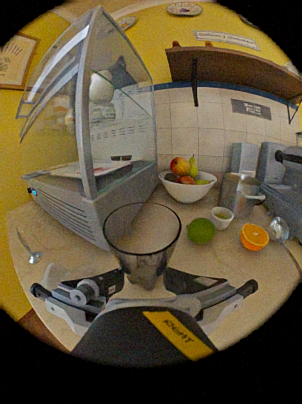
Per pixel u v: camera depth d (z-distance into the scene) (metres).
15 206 0.330
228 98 0.340
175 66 0.295
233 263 0.115
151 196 0.456
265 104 0.236
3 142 0.242
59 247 0.179
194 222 0.197
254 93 0.249
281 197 0.147
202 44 0.248
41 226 0.235
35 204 0.368
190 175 0.379
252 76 0.170
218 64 0.208
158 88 0.466
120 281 0.084
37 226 0.230
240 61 0.133
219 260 0.135
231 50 0.112
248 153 0.294
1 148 0.236
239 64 0.151
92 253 0.182
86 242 0.211
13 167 0.323
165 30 0.267
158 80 0.452
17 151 0.337
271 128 0.263
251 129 0.335
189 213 0.311
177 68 0.307
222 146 0.438
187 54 0.207
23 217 0.253
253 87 0.235
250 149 0.285
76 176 0.196
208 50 0.155
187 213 0.312
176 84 0.423
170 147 0.551
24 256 0.114
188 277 0.067
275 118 0.227
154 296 0.098
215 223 0.220
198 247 0.182
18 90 0.218
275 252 0.074
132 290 0.110
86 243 0.208
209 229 0.169
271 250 0.086
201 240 0.169
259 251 0.105
